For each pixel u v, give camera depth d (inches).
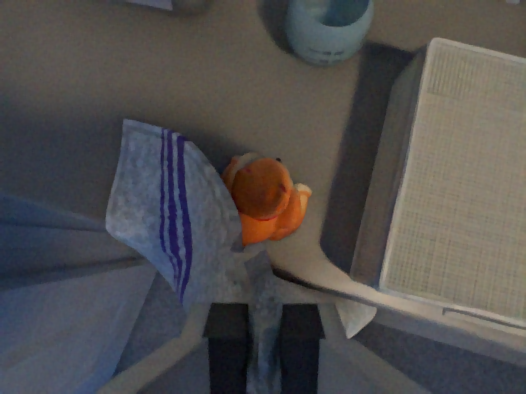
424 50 9.92
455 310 9.02
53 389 28.41
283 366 3.30
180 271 12.62
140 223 11.25
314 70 12.42
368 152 12.06
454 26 12.70
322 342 3.01
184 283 12.18
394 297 11.45
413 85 10.02
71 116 12.11
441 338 45.85
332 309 3.48
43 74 12.29
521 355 45.69
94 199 11.75
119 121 12.10
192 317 3.35
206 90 12.28
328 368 2.98
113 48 12.44
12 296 18.35
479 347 45.76
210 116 12.16
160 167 10.40
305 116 12.20
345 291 11.46
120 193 11.24
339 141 12.10
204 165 7.69
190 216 9.95
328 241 11.66
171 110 12.17
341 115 12.22
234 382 3.18
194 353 2.91
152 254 12.81
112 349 39.87
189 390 2.91
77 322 28.53
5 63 12.33
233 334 3.11
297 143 12.08
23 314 19.96
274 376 3.44
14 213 18.95
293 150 12.04
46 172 11.85
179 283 12.86
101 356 37.15
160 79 12.31
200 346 2.97
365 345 45.62
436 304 8.79
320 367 3.08
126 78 12.31
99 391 2.41
